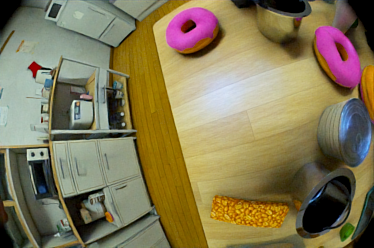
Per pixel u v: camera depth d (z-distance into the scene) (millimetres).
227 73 170
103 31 1184
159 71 1144
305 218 77
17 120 410
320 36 64
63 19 618
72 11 606
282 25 86
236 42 159
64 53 923
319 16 62
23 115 480
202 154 190
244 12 144
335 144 64
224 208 156
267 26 107
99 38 1266
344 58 52
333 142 68
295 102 122
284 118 132
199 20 150
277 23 88
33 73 550
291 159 125
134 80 1335
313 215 74
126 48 1485
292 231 105
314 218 68
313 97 106
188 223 986
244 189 157
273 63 134
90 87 1031
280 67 129
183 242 1013
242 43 154
